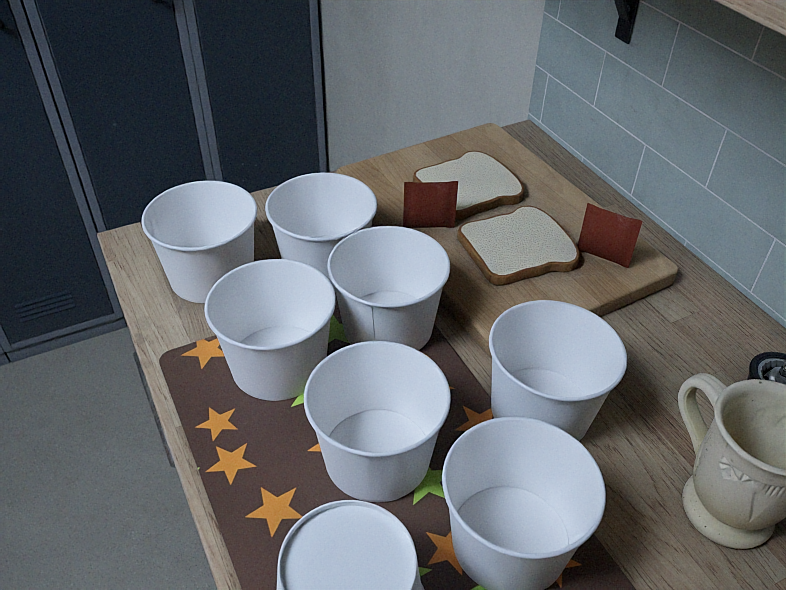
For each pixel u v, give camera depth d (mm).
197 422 685
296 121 1865
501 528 602
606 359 672
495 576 547
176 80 1659
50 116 1583
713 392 582
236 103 1760
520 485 628
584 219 812
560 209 898
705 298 819
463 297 783
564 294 788
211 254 749
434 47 1294
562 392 709
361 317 703
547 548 590
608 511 626
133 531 1599
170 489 1674
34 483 1681
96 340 2004
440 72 1302
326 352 714
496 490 628
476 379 727
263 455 660
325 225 872
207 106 1731
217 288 694
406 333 717
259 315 752
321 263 781
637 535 611
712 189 824
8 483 1681
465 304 775
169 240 827
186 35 1606
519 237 836
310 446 667
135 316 787
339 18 1640
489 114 1198
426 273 771
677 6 791
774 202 755
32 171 1639
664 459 665
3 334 1865
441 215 853
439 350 754
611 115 936
